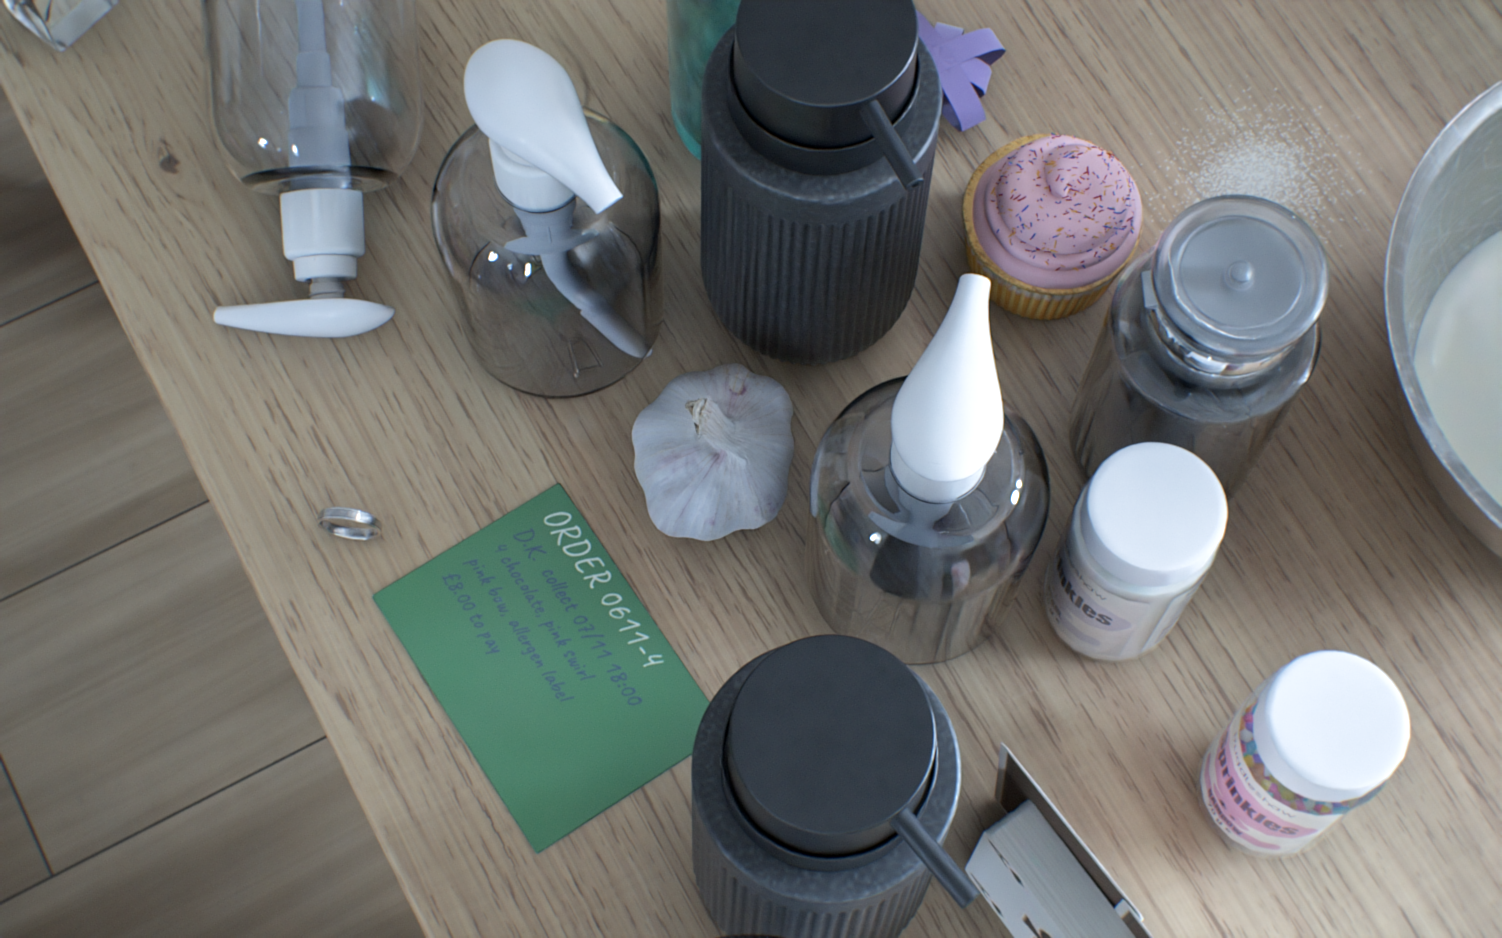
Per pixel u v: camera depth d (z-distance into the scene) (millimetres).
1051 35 851
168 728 1519
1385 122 839
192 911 1476
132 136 832
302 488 784
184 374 799
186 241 817
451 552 774
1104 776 750
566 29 850
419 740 752
